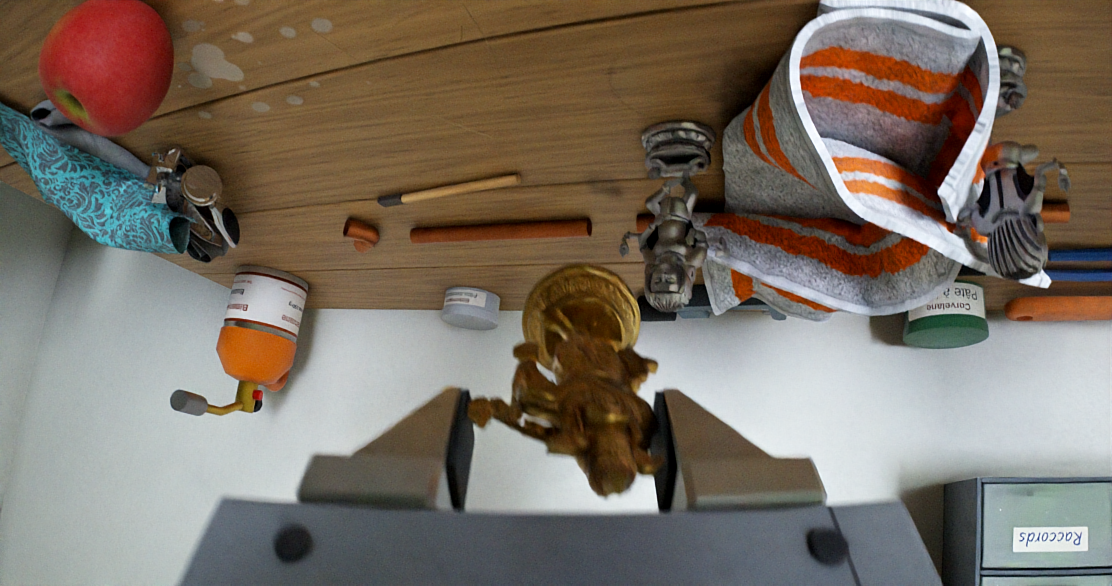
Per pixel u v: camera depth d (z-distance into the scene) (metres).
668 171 0.352
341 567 0.088
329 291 0.775
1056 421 0.519
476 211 0.495
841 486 0.575
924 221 0.261
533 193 0.454
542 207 0.475
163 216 0.440
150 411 0.942
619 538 0.094
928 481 0.547
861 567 0.088
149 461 0.908
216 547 0.089
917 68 0.242
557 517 0.098
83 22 0.246
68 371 1.071
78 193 0.443
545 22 0.281
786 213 0.400
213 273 0.765
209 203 0.449
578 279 0.192
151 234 0.445
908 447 0.564
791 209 0.395
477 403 0.137
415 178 0.450
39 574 0.935
